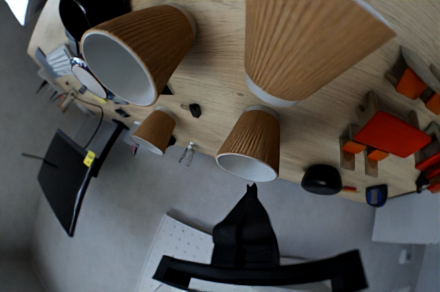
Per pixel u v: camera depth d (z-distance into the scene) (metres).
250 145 0.180
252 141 0.184
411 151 0.089
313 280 0.059
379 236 0.315
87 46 0.076
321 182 0.287
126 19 0.068
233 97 0.238
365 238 0.399
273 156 0.182
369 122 0.106
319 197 0.514
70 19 0.080
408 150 0.091
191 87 0.249
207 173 0.595
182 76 0.228
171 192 0.569
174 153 0.644
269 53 0.074
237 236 0.088
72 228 0.287
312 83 0.082
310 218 0.483
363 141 0.131
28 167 0.467
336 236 0.434
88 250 0.449
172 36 0.101
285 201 0.523
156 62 0.095
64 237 0.464
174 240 0.465
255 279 0.062
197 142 0.504
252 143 0.181
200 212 0.530
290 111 0.215
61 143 0.421
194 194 0.561
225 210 0.528
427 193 0.158
